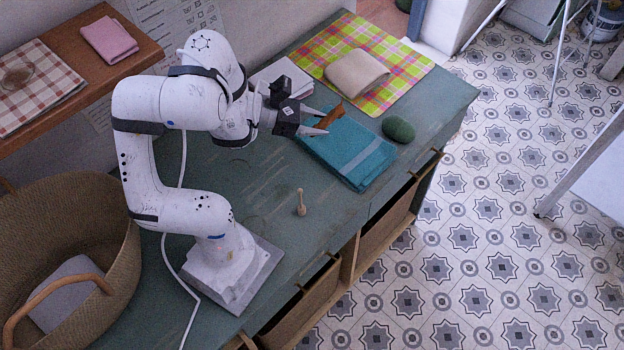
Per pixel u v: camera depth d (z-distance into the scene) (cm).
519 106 240.8
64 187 89.8
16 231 90.2
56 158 99.8
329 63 133.2
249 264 91.7
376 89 127.7
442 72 131.4
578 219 205.2
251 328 104.4
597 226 203.2
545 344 176.5
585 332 178.8
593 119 235.8
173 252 102.2
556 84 249.0
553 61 258.4
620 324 180.4
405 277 191.2
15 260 92.6
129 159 71.1
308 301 150.4
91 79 75.0
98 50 76.8
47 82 73.6
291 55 135.1
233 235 83.4
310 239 103.7
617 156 195.3
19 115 69.6
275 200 109.2
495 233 201.7
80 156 104.4
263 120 92.1
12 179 94.8
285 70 127.4
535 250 197.3
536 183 215.4
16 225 89.6
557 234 201.3
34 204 89.4
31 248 94.2
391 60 133.7
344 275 172.5
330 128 118.1
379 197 119.5
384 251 197.5
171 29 101.8
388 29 273.7
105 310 83.3
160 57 80.0
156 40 100.5
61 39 80.2
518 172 218.8
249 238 94.6
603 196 184.8
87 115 98.9
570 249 197.5
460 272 192.2
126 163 71.2
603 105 240.8
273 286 97.9
